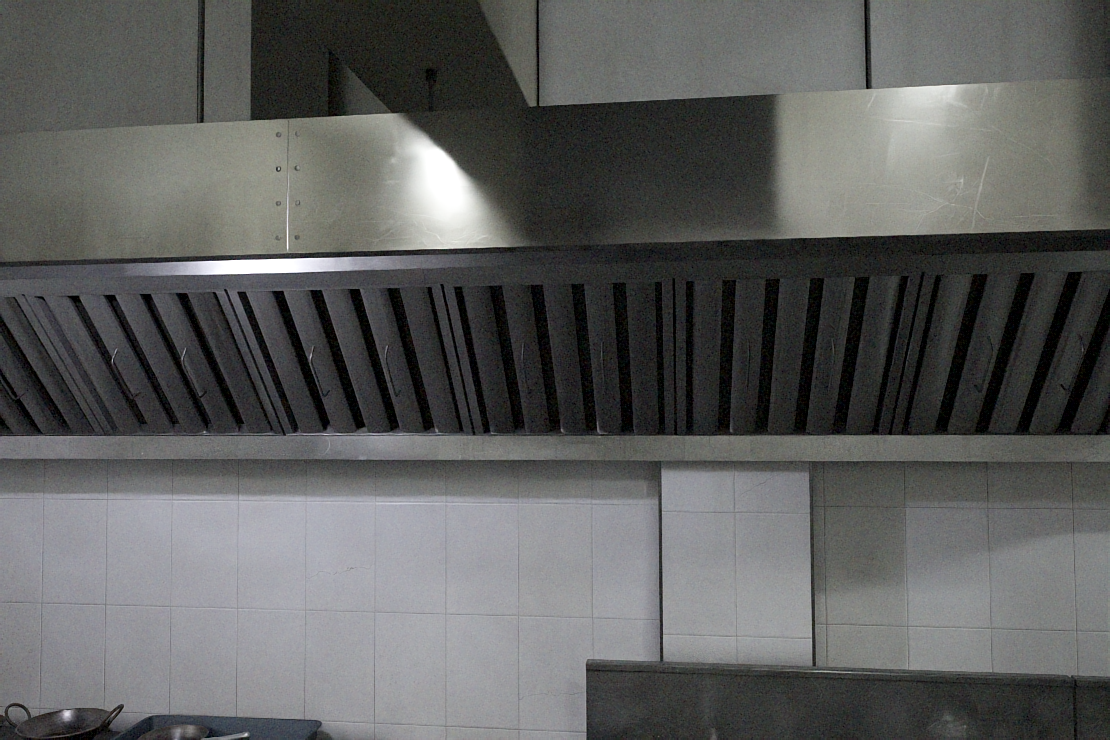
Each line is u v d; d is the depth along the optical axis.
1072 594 2.229
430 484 2.461
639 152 1.193
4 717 2.520
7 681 2.607
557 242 1.203
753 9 1.917
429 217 1.228
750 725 2.132
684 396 2.095
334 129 1.252
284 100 2.211
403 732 2.443
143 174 1.289
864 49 1.882
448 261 1.916
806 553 2.174
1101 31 1.792
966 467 2.275
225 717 2.463
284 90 2.211
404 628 2.454
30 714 2.449
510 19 1.661
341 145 1.250
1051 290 1.815
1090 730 2.031
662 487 2.228
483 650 2.422
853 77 1.883
